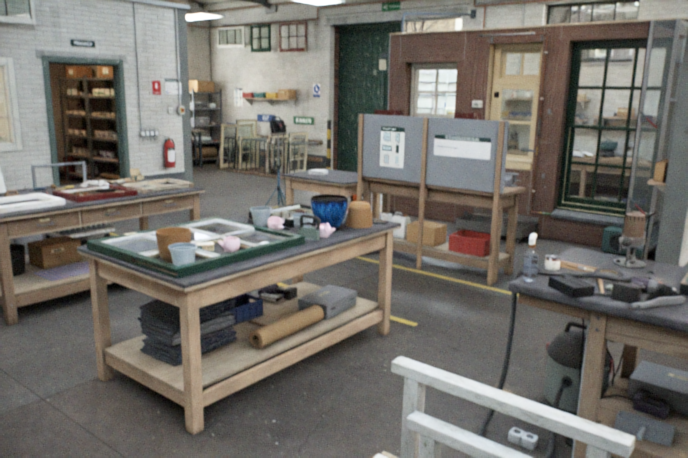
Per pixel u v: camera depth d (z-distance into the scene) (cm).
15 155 780.0
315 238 378.5
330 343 398.8
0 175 616.3
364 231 405.2
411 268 619.0
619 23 663.5
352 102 1249.4
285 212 445.4
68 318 468.7
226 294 318.9
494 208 549.9
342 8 1179.6
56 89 1177.8
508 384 375.1
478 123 549.3
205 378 329.5
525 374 388.9
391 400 352.9
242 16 1360.0
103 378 368.0
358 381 375.4
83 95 1070.6
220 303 362.9
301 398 353.3
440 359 408.5
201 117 1443.4
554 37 710.2
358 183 646.0
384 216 667.7
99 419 327.0
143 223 631.9
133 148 912.0
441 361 405.5
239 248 355.9
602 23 673.6
